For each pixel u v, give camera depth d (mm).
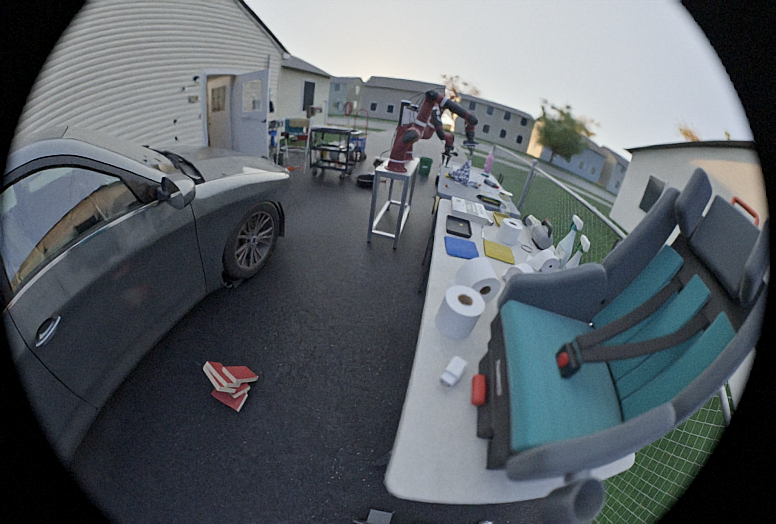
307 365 1163
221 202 1078
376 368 1216
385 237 2209
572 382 294
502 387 348
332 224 2510
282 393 993
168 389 770
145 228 638
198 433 658
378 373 1191
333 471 708
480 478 278
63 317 215
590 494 96
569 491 111
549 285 431
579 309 435
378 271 1948
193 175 1002
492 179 2339
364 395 1069
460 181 1892
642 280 316
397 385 1140
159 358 891
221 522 315
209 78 4503
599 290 393
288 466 683
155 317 775
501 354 406
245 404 884
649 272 301
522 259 981
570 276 413
